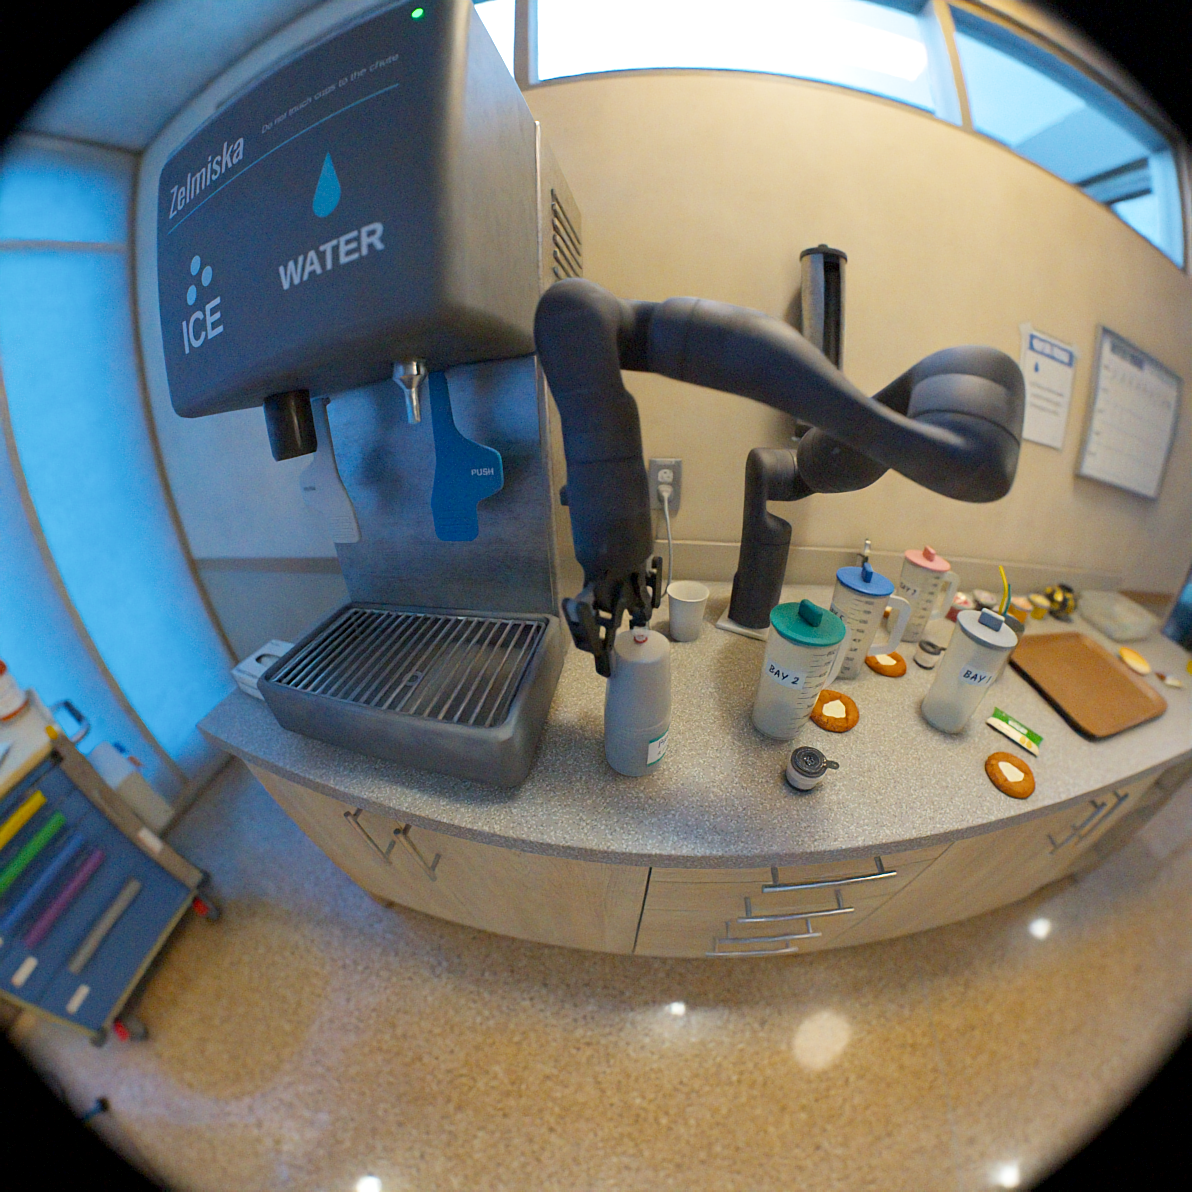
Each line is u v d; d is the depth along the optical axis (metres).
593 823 0.387
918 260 0.498
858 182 0.448
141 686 0.926
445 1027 0.604
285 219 0.172
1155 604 0.635
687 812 0.393
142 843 0.529
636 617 0.427
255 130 0.125
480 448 0.405
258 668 0.550
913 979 0.576
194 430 0.907
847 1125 0.291
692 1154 0.316
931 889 0.466
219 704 0.513
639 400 0.758
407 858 0.580
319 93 0.116
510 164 0.232
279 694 0.402
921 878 0.439
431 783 0.429
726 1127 0.365
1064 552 0.690
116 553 0.831
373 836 0.560
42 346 0.378
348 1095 0.374
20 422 0.380
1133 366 0.383
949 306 0.525
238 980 0.546
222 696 1.340
